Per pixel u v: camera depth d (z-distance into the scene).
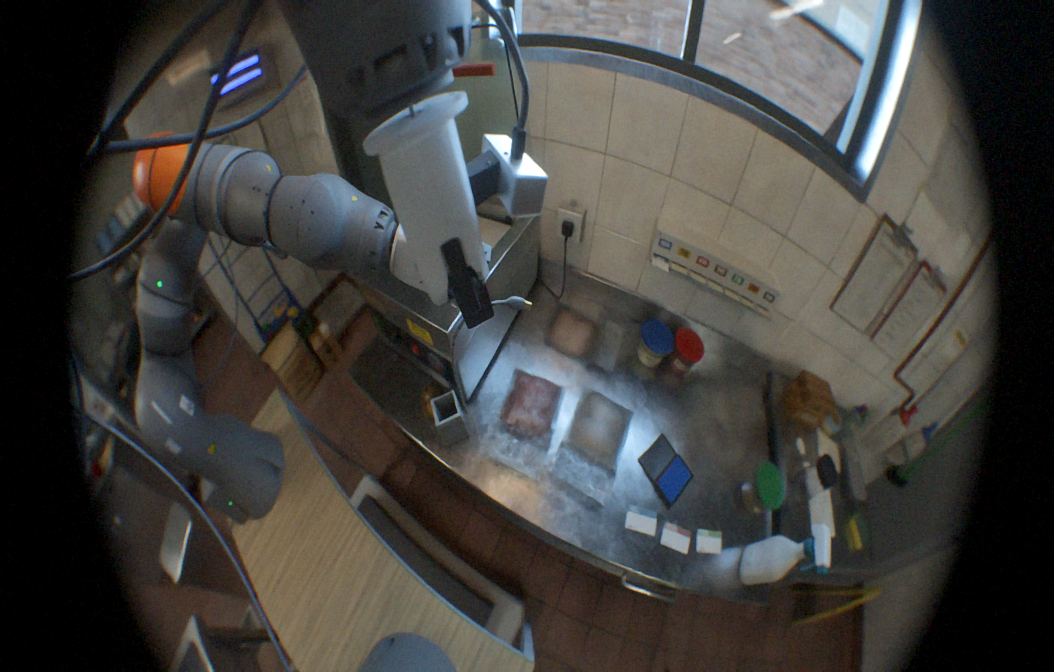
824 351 0.558
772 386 0.692
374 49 0.073
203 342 1.618
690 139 0.529
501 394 0.728
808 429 0.560
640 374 0.778
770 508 0.417
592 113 0.615
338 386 1.607
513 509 0.545
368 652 0.287
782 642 0.578
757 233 0.549
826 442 0.515
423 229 0.136
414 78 0.092
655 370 0.788
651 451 0.626
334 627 0.296
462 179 0.134
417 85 0.101
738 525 0.476
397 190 0.119
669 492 0.547
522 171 0.153
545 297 0.969
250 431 0.412
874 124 0.210
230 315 1.165
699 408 0.701
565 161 0.734
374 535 0.447
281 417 0.565
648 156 0.611
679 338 0.755
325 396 1.542
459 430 0.606
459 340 0.559
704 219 0.621
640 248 0.779
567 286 0.989
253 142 1.029
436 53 0.091
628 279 0.865
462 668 0.308
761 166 0.457
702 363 0.804
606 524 0.524
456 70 0.482
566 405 0.714
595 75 0.551
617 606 0.945
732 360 0.789
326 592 0.337
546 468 0.608
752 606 0.785
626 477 0.591
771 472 0.473
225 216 0.201
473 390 0.705
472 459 0.612
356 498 1.064
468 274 0.171
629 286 0.879
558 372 0.779
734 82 0.439
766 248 0.552
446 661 0.304
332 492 0.480
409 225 0.132
